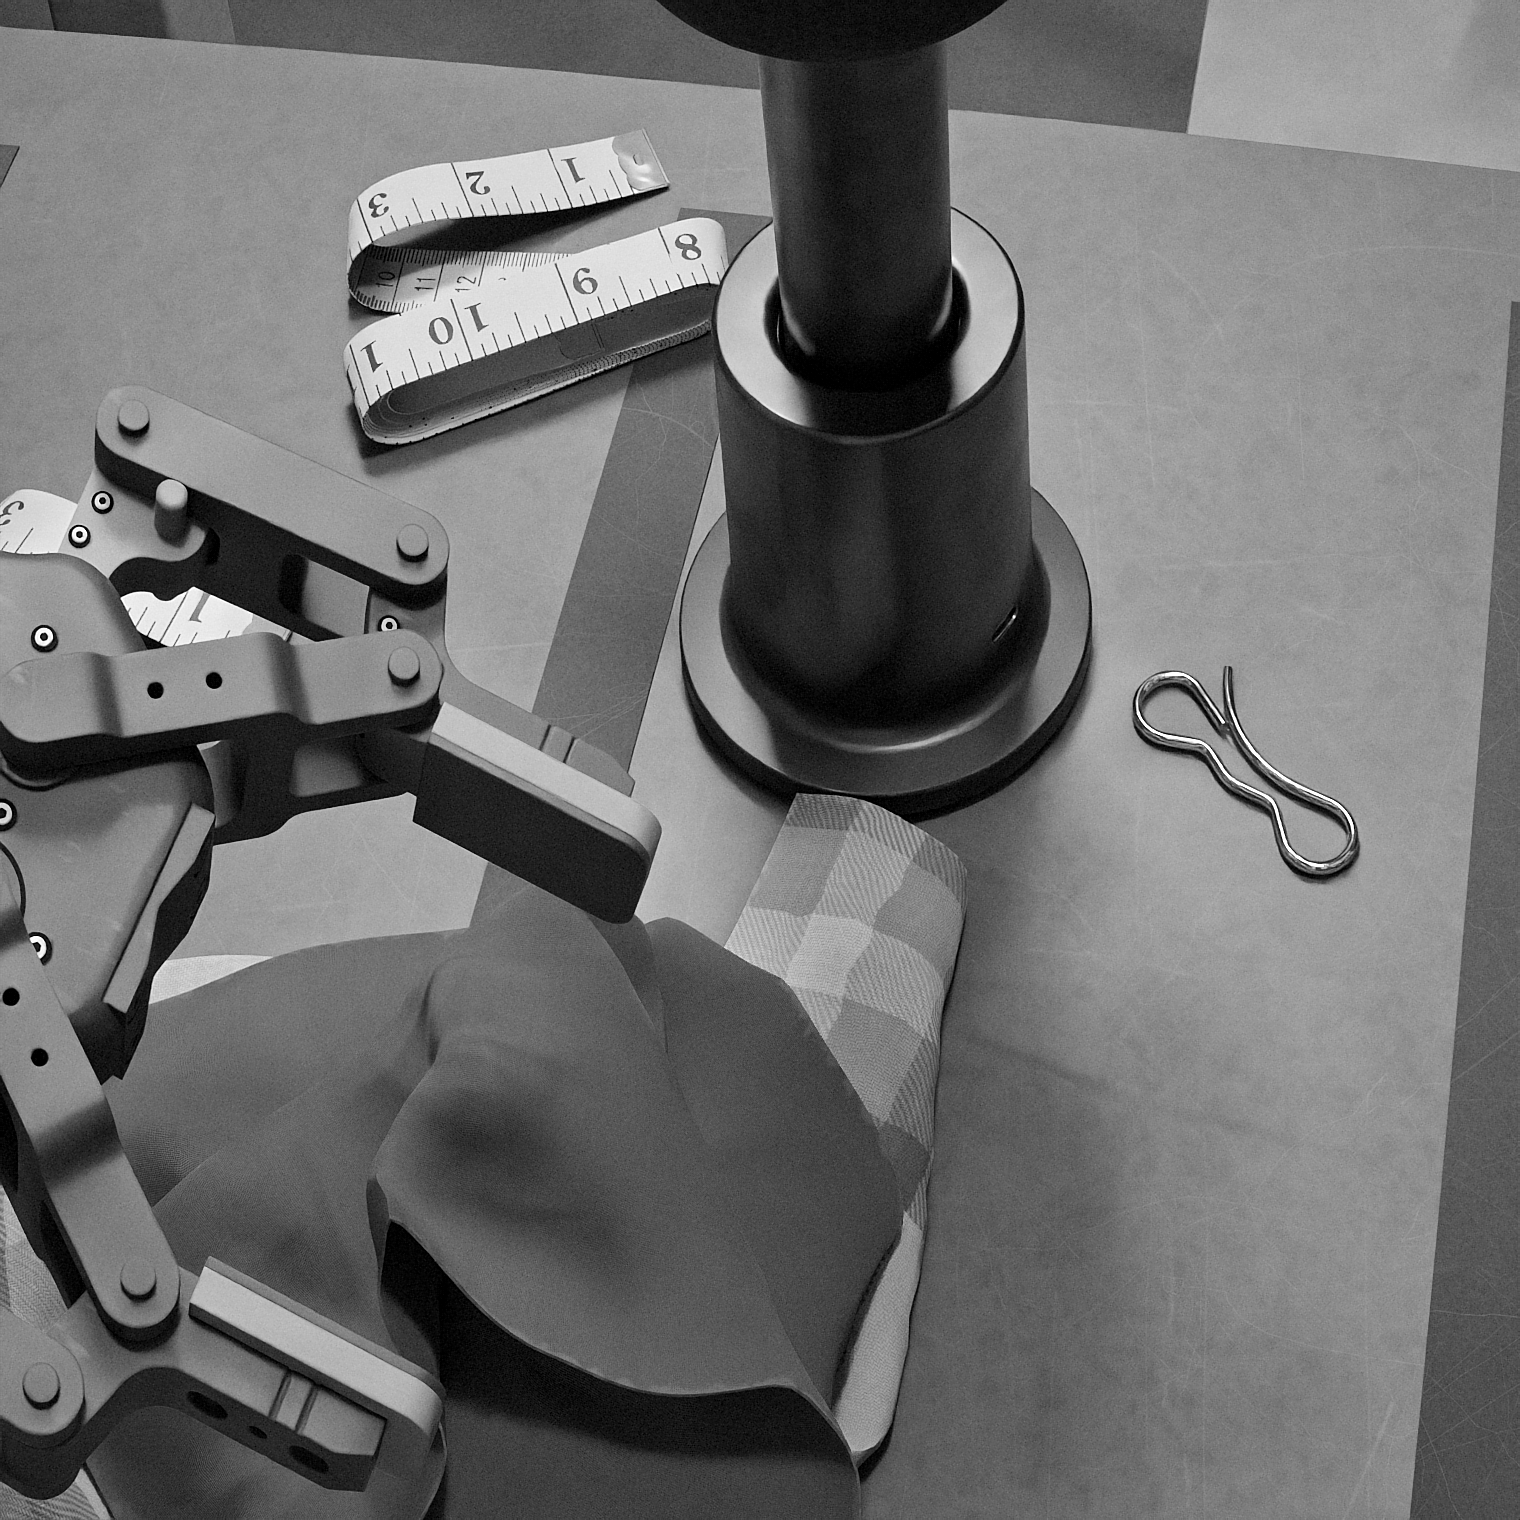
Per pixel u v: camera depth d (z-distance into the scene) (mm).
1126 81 1950
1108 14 1988
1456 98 997
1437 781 665
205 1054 634
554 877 510
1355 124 993
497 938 607
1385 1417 583
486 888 670
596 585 715
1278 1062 629
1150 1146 621
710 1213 587
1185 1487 579
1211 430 727
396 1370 453
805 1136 615
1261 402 731
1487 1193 608
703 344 756
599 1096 586
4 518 723
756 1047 631
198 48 836
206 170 808
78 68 836
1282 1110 623
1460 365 733
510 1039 583
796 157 597
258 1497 580
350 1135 604
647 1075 594
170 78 830
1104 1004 641
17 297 787
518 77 818
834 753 671
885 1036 624
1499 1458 576
